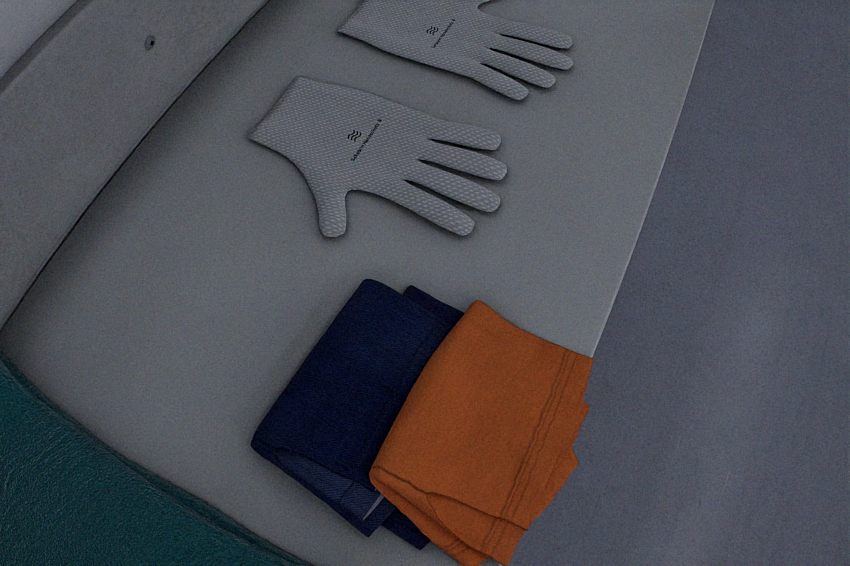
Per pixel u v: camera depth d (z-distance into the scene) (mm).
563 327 491
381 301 481
